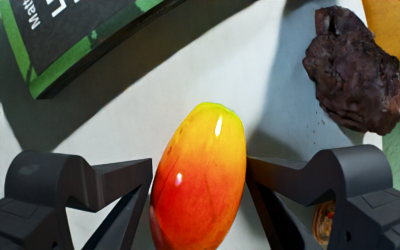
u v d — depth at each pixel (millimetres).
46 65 83
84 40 88
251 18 139
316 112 162
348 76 121
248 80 141
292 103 154
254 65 142
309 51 145
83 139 112
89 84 111
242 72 139
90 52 91
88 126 113
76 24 86
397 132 795
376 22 381
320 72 132
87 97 111
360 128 129
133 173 87
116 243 70
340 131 174
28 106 100
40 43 81
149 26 119
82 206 51
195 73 130
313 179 54
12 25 75
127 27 98
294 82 153
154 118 124
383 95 100
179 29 125
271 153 151
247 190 147
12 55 94
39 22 80
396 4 322
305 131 160
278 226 78
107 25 91
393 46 359
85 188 51
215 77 134
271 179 82
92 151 114
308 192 57
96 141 115
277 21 145
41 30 81
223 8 132
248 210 148
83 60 93
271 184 82
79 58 88
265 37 143
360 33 128
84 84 110
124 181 77
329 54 130
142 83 121
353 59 119
